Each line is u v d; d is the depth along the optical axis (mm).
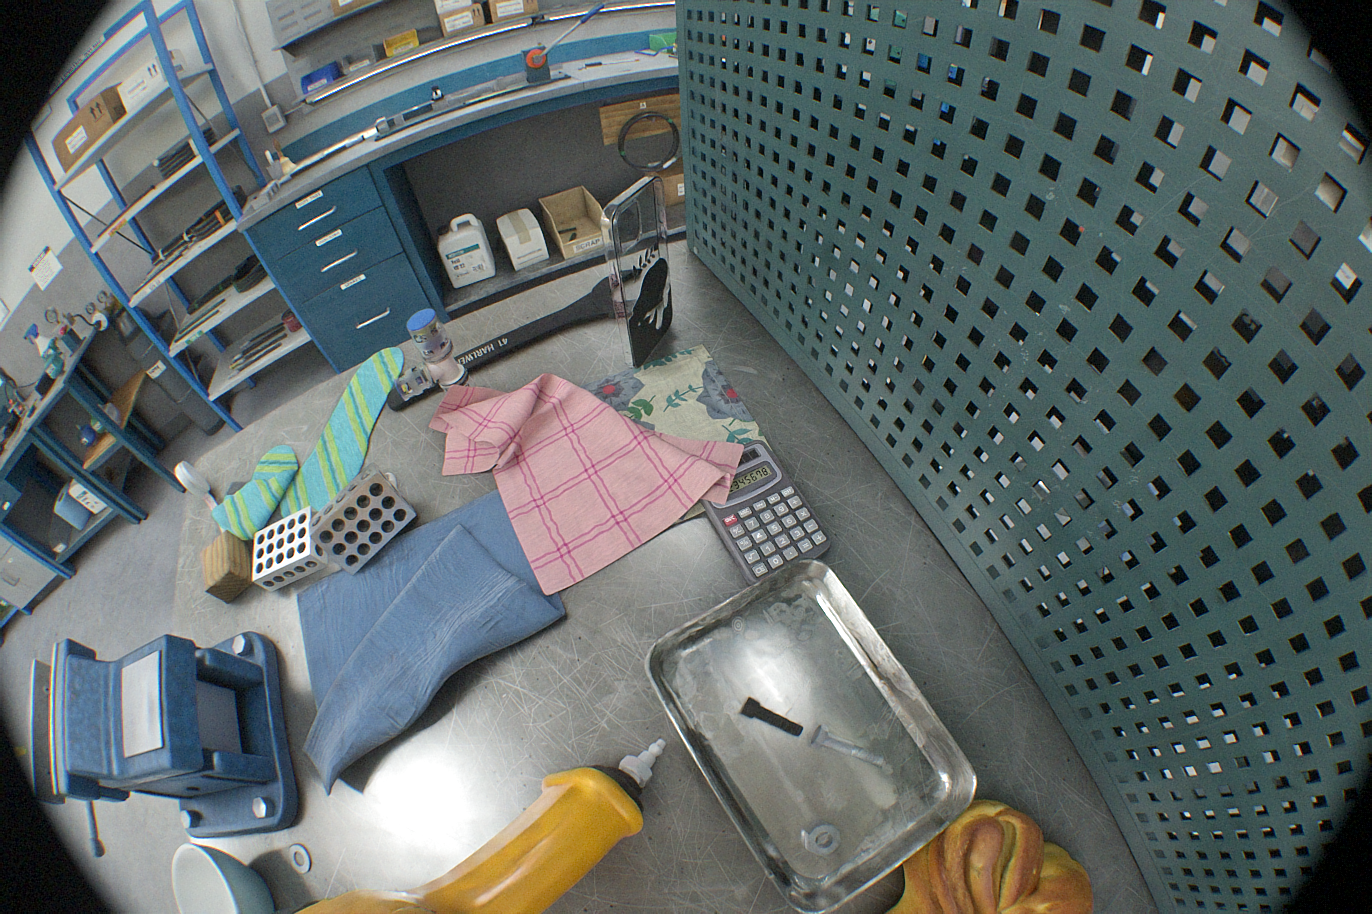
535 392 392
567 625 298
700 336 449
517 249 1698
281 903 152
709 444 367
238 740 199
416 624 291
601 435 379
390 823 211
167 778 132
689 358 431
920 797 215
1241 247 1136
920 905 163
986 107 149
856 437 378
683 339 447
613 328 460
